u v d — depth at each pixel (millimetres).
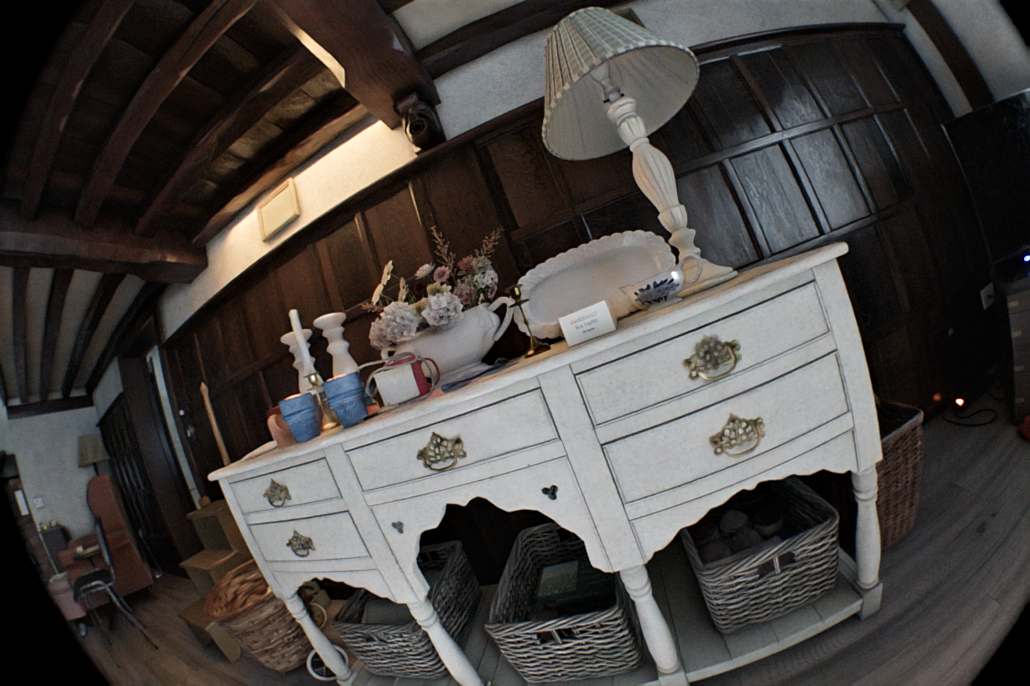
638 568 512
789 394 463
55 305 768
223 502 1248
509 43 1111
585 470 516
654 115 871
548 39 715
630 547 505
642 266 919
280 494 609
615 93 737
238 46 661
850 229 903
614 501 509
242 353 1317
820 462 454
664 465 497
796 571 508
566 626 559
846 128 897
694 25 996
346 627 686
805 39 893
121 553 1085
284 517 627
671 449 495
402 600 579
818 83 907
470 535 1136
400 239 1168
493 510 1126
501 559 1125
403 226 1165
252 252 1321
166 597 1222
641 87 837
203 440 1405
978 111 429
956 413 746
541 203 1083
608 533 511
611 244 935
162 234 1122
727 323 479
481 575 1129
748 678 454
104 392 1795
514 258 1091
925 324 858
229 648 767
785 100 937
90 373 1681
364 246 1180
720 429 482
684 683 486
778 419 466
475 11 971
